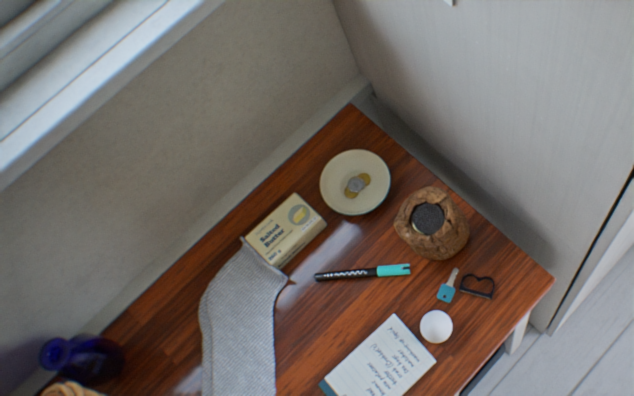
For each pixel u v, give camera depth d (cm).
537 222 95.9
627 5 42.4
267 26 82.1
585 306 175.7
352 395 87.7
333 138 102.3
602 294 176.6
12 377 89.3
